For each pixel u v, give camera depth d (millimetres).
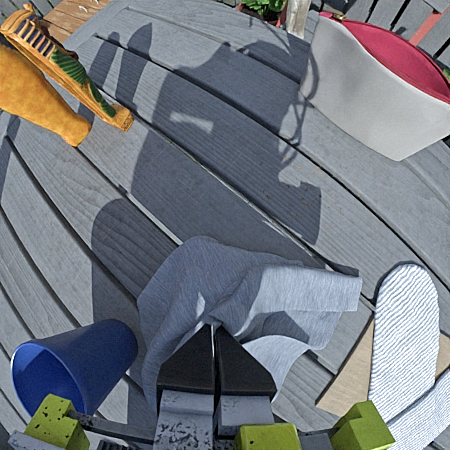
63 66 114
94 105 168
